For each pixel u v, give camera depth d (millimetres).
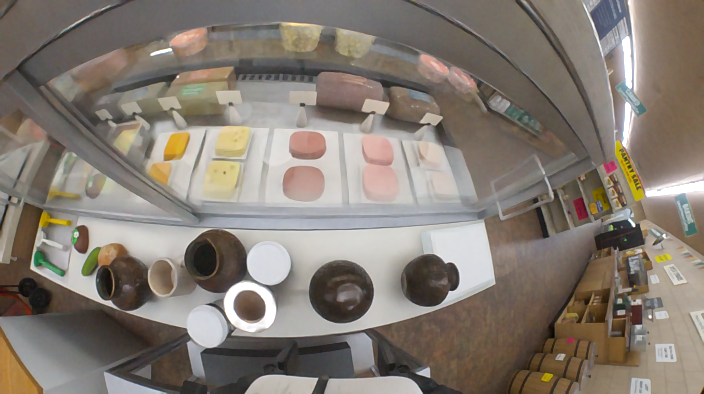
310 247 418
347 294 278
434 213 511
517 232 1752
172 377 509
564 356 730
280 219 424
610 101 54
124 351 345
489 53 84
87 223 219
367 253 445
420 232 505
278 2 59
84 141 68
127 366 183
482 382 939
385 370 101
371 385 69
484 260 486
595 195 1263
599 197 1198
